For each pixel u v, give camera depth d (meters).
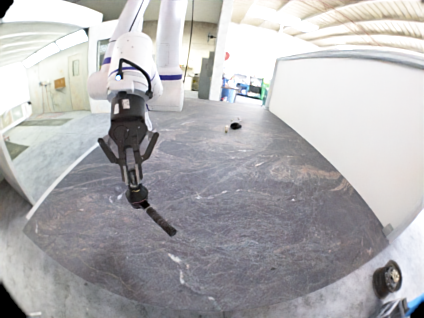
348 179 0.575
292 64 1.190
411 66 0.154
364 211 0.387
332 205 0.425
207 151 0.653
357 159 0.530
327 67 0.726
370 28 2.146
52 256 0.131
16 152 1.086
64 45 2.092
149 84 0.233
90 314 0.271
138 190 0.269
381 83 0.350
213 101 1.715
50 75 2.531
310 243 0.297
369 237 0.276
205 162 0.577
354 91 0.535
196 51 7.407
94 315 0.282
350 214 0.381
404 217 0.208
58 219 0.217
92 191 0.342
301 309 0.513
